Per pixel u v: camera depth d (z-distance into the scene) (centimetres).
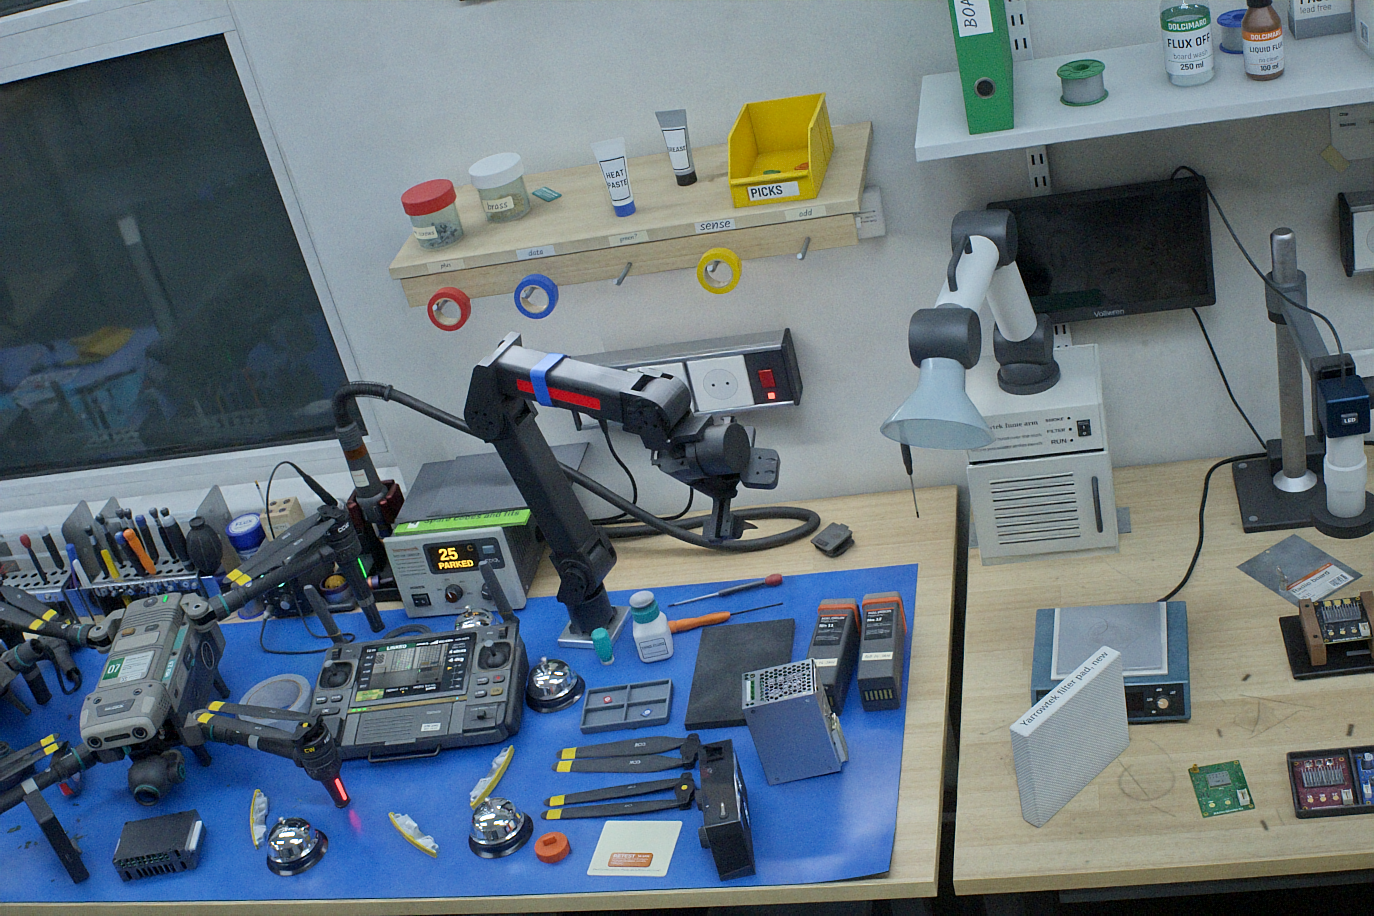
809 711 198.3
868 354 241.4
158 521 264.2
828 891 189.0
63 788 231.7
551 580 253.8
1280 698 196.2
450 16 223.5
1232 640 206.9
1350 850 174.2
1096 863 181.8
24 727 252.2
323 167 239.1
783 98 214.8
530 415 223.7
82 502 278.3
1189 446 240.9
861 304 237.3
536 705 227.6
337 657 236.6
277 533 260.8
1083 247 221.3
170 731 230.6
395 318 251.1
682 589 243.6
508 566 245.1
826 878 189.1
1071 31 210.9
